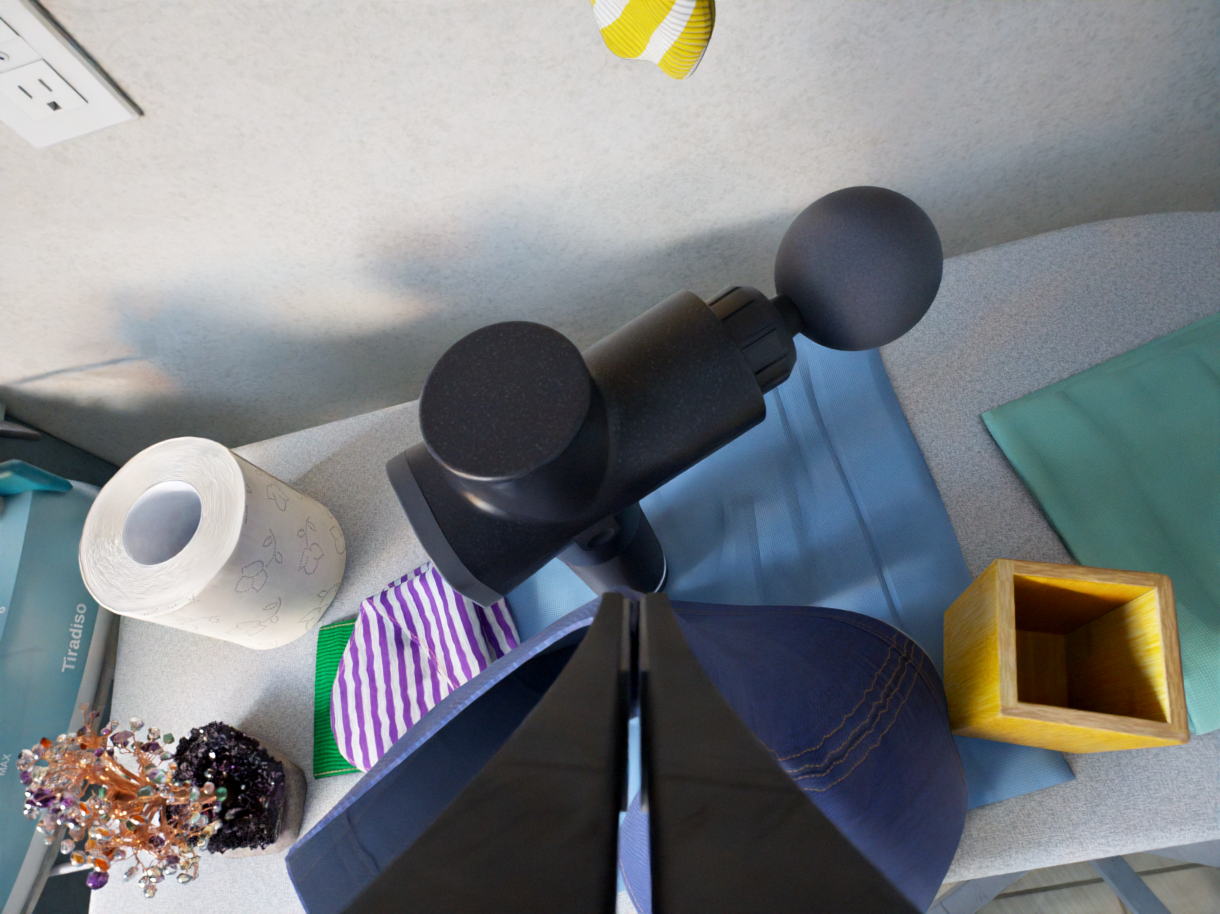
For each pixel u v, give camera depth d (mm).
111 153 476
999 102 563
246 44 428
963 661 369
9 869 474
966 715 355
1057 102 573
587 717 81
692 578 464
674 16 332
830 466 473
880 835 300
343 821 215
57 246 534
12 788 475
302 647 502
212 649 515
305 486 550
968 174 628
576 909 53
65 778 390
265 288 607
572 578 480
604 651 100
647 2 335
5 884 472
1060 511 433
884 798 300
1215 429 431
